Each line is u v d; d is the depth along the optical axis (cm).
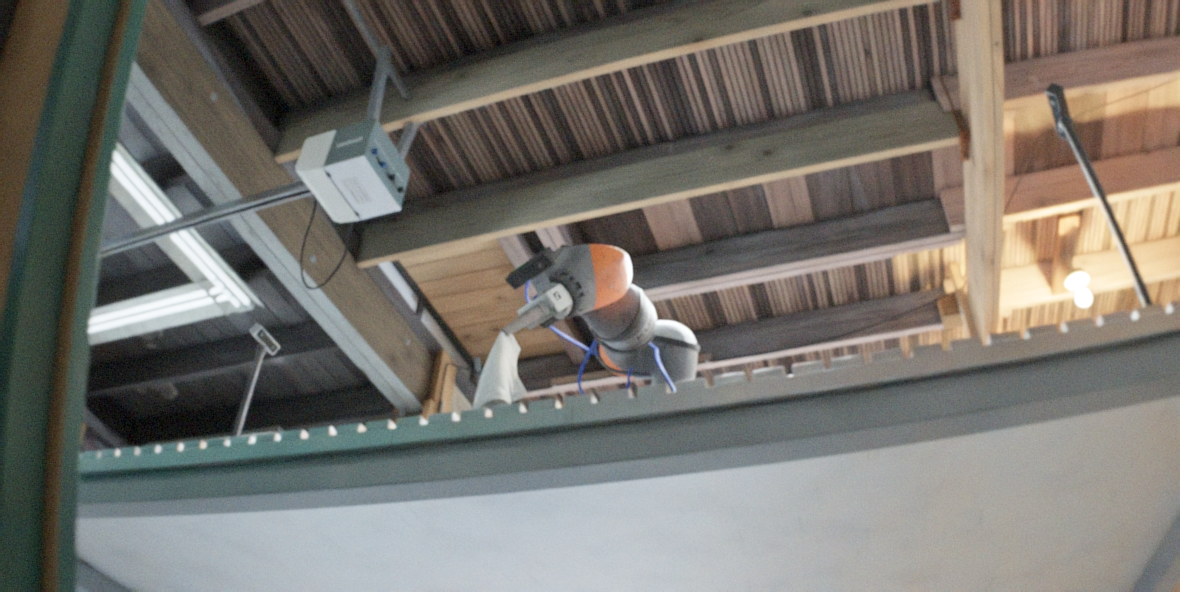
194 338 513.9
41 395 45.1
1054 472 96.2
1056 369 77.2
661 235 426.0
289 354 480.5
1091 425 87.7
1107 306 450.1
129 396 574.7
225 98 318.3
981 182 315.0
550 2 327.7
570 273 171.6
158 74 282.1
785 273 407.5
